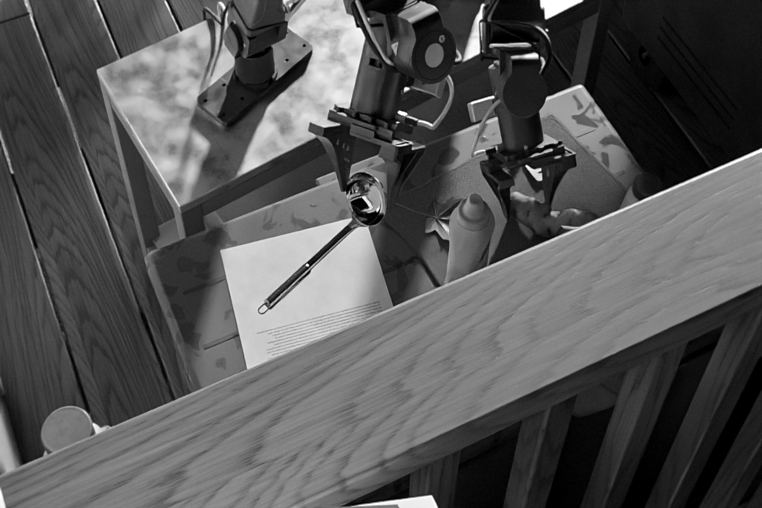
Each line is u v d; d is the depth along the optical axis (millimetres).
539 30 1414
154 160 1648
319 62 1760
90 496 908
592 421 1504
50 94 2438
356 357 982
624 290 1024
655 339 998
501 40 1448
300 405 955
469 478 1448
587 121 1687
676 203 1079
